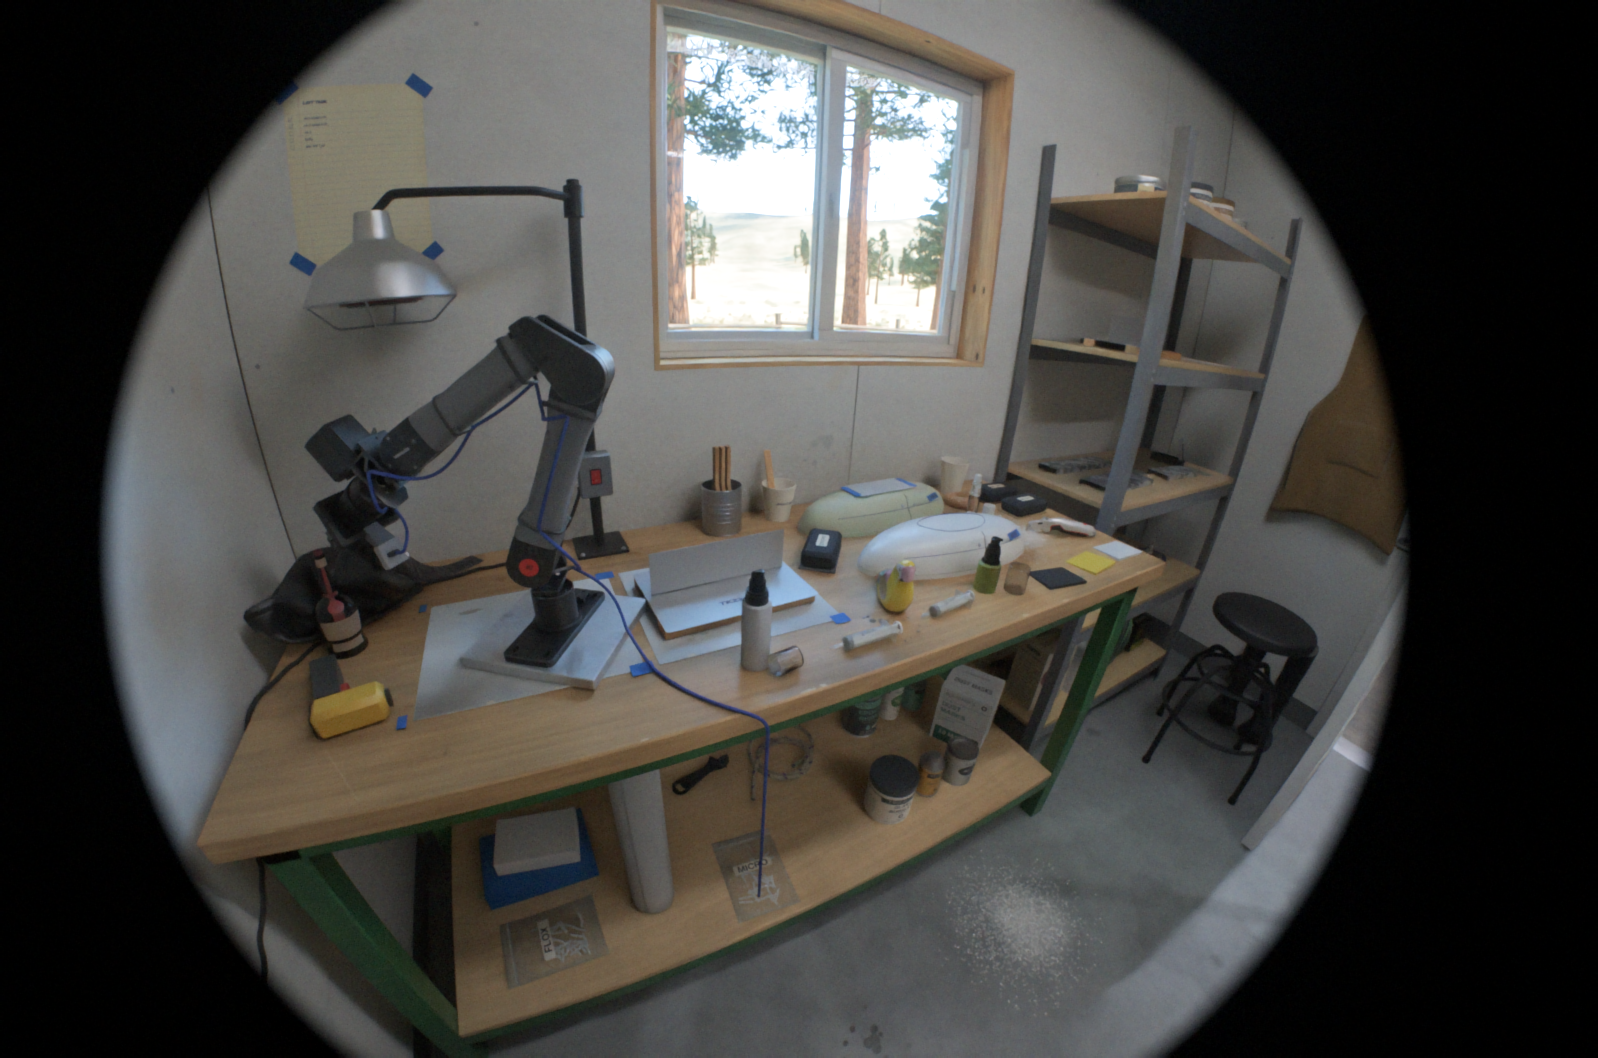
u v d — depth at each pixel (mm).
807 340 1228
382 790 487
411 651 704
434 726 578
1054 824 1378
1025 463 1561
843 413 1243
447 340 830
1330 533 1497
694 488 1154
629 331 960
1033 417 1551
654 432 1064
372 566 729
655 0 725
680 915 981
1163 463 1692
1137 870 1214
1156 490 1388
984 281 1298
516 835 1031
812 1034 917
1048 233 1290
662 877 937
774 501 1144
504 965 853
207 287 591
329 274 566
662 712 627
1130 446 1152
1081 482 1406
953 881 1238
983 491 1326
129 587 410
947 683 1388
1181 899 1117
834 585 922
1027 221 1244
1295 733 1616
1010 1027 902
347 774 498
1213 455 1872
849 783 1308
